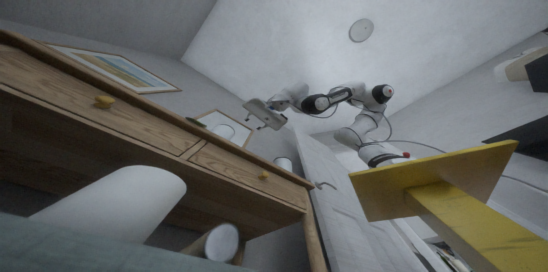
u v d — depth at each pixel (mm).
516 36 1778
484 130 1392
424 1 1603
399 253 714
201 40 1842
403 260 675
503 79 1427
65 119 224
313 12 1669
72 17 882
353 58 1940
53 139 248
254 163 428
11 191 332
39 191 356
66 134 241
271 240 631
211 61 1982
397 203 383
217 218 411
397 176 319
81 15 904
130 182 166
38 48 261
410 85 2139
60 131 238
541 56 1167
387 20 1703
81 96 260
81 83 283
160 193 177
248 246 552
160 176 189
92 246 86
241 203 362
